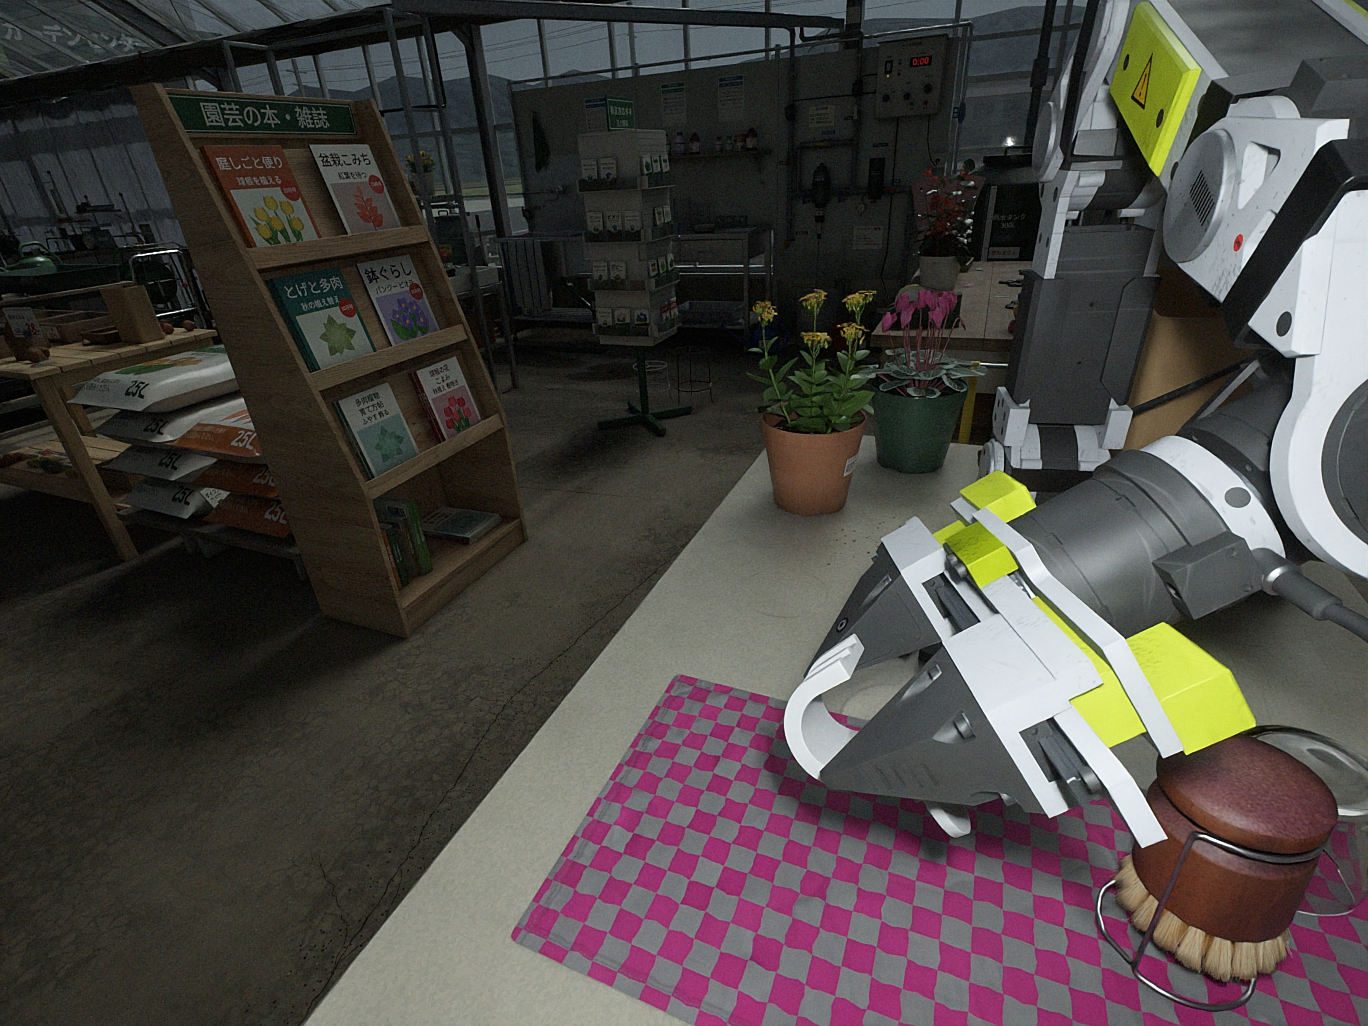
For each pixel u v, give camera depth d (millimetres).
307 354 1761
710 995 340
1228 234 213
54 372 2280
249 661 1986
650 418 3569
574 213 5539
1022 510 280
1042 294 438
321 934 1246
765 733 493
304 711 1781
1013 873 388
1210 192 219
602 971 353
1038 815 420
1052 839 405
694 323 4998
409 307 2078
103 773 1629
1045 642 194
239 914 1290
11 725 1799
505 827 436
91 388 2215
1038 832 410
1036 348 454
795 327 5375
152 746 1700
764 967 350
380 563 1925
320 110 1898
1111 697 186
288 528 2118
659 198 3143
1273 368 222
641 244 3064
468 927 379
